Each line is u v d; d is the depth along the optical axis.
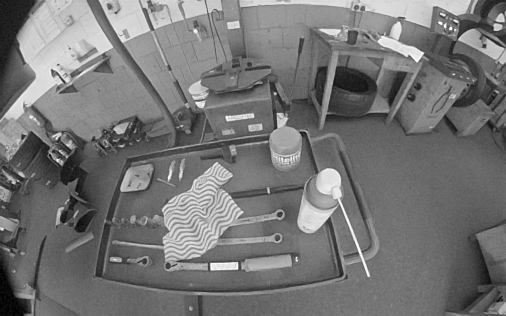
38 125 1.007
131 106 1.603
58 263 0.785
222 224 0.413
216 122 1.176
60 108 1.153
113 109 1.539
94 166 1.527
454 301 0.746
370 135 1.701
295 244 0.401
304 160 0.545
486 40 1.086
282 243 0.403
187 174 0.520
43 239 0.849
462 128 1.602
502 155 1.567
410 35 1.325
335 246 0.382
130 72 1.262
